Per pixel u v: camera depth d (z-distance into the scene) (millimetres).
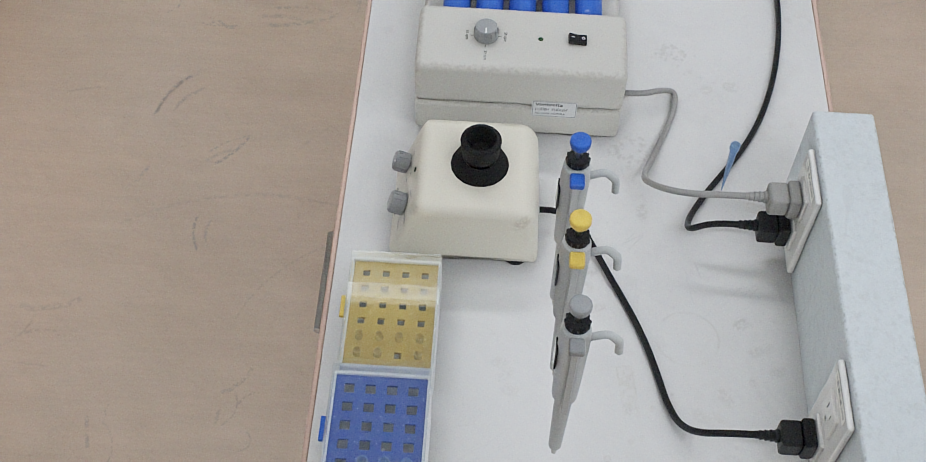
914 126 2556
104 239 2338
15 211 2372
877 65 2656
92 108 2530
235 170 2444
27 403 2131
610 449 1174
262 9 2711
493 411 1195
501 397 1204
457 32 1345
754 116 1427
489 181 1235
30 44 2632
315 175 2441
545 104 1354
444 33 1343
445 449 1170
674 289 1283
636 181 1367
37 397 2139
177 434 2104
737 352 1241
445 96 1353
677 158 1387
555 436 1017
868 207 1176
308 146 2485
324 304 1263
